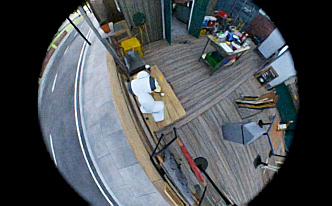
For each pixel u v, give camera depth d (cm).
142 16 137.6
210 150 145.7
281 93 135.4
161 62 214.2
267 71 140.5
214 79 197.4
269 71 134.9
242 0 111.7
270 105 86.3
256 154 130.0
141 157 56.5
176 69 206.1
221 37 135.9
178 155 144.9
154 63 213.4
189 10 219.3
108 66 85.7
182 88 189.1
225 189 109.1
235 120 163.4
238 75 204.1
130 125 64.6
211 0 142.7
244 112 168.6
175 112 112.8
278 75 113.7
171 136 157.3
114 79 79.1
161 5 136.3
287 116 122.0
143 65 150.3
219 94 184.3
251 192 88.2
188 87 189.9
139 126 88.1
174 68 207.2
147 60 217.7
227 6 181.0
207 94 184.3
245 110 170.1
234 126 119.7
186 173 131.7
